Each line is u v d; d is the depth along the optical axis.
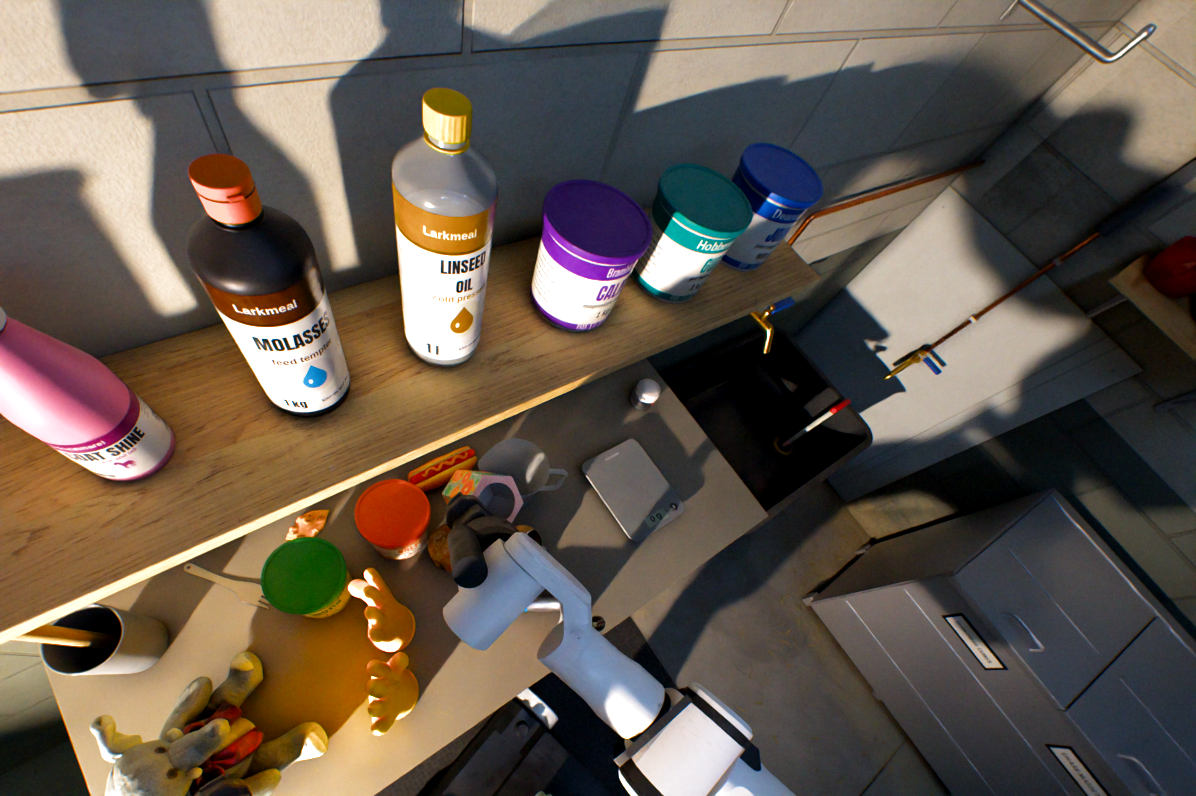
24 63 0.267
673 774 0.430
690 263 0.583
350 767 0.741
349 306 0.531
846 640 1.940
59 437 0.329
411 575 0.876
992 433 1.695
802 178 0.629
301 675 0.774
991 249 1.470
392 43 0.361
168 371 0.455
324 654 0.794
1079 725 1.327
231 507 0.420
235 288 0.309
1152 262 1.153
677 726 0.451
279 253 0.312
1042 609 1.422
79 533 0.385
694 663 1.870
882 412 1.992
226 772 0.644
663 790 0.427
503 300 0.585
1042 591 1.440
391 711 0.612
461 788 1.365
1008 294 1.466
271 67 0.333
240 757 0.644
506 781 1.407
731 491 1.114
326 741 0.721
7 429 0.402
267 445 0.449
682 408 1.178
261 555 0.830
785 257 0.757
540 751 1.469
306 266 0.328
